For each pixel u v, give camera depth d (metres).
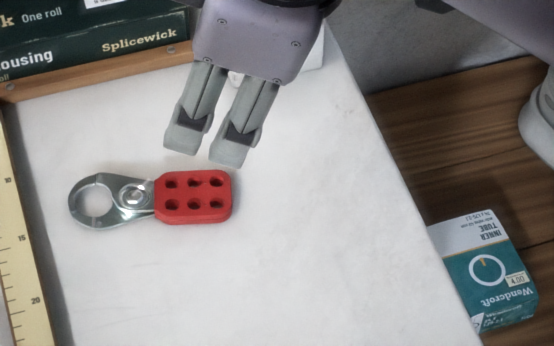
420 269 0.800
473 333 0.771
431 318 0.777
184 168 0.850
